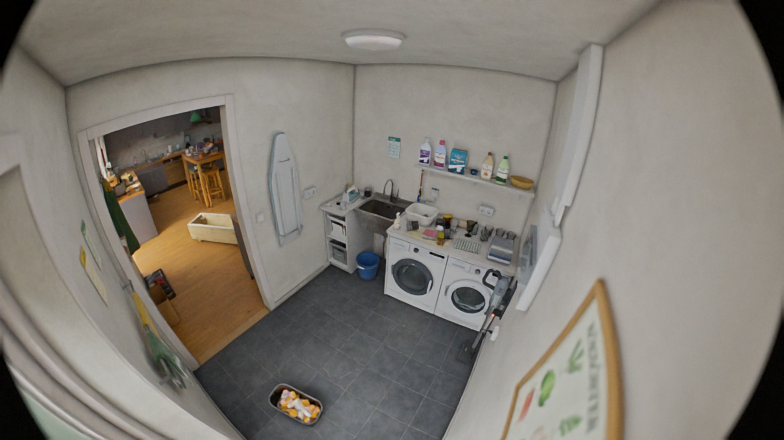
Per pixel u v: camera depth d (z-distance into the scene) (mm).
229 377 1620
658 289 197
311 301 2604
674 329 135
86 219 646
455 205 2565
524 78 1744
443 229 2415
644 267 250
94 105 636
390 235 2402
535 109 1802
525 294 975
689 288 132
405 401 1658
